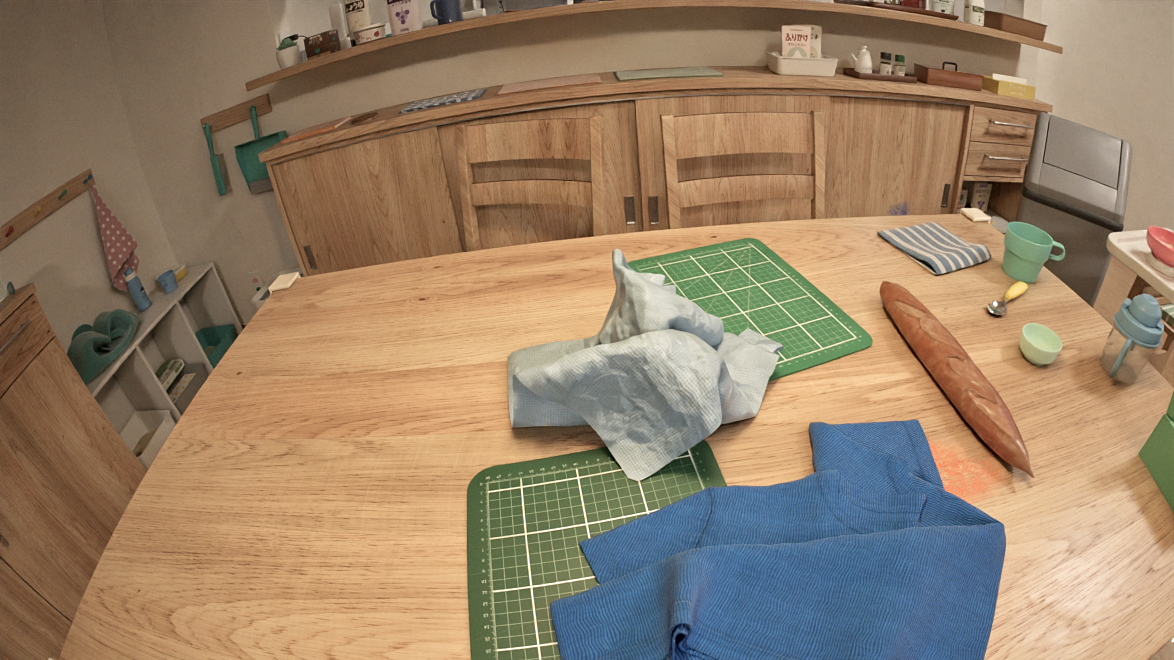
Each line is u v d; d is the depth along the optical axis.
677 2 1.237
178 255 1.740
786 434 0.458
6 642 0.371
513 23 1.446
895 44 1.522
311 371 0.589
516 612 0.330
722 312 0.625
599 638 0.305
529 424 0.470
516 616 0.327
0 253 0.765
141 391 1.354
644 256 0.763
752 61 1.566
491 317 0.659
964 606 0.281
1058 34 2.067
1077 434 0.389
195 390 1.567
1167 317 0.727
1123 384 0.429
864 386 0.498
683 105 1.392
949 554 0.303
